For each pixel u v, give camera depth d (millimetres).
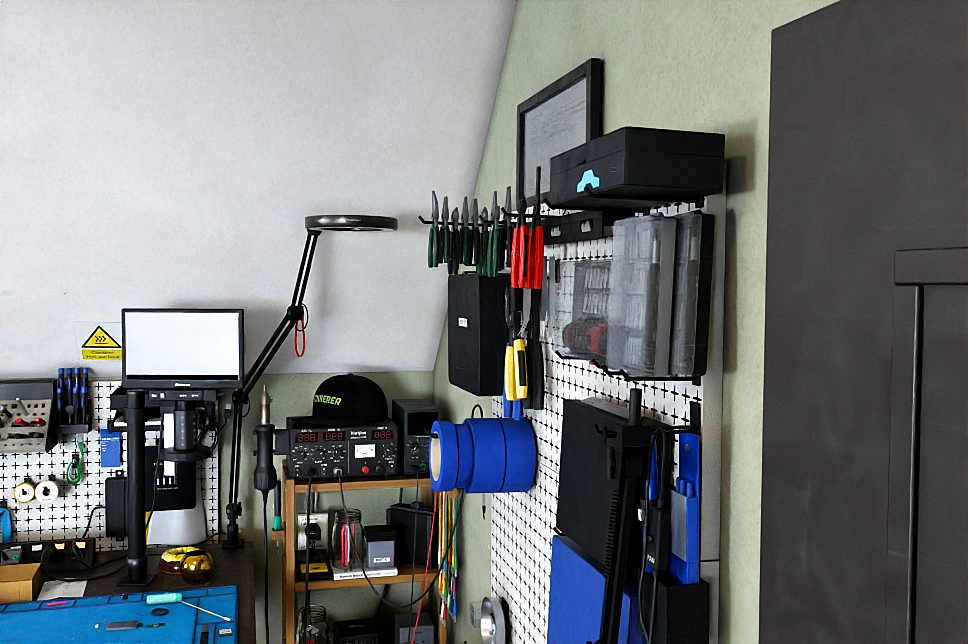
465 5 1618
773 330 647
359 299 2123
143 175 1765
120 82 1613
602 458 1058
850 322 572
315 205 1893
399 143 1814
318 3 1567
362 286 2093
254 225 1905
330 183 1858
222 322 1875
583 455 1116
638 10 1128
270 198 1860
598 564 1029
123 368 1870
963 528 490
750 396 882
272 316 2114
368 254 2022
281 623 2298
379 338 2236
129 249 1895
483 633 1673
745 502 892
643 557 941
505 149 1703
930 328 511
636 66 1134
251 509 2266
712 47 951
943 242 501
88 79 1598
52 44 1540
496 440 1432
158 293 2000
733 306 912
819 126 599
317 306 2116
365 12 1594
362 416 2082
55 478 2130
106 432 2143
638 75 1129
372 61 1668
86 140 1687
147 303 2016
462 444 1425
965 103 487
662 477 911
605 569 939
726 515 927
